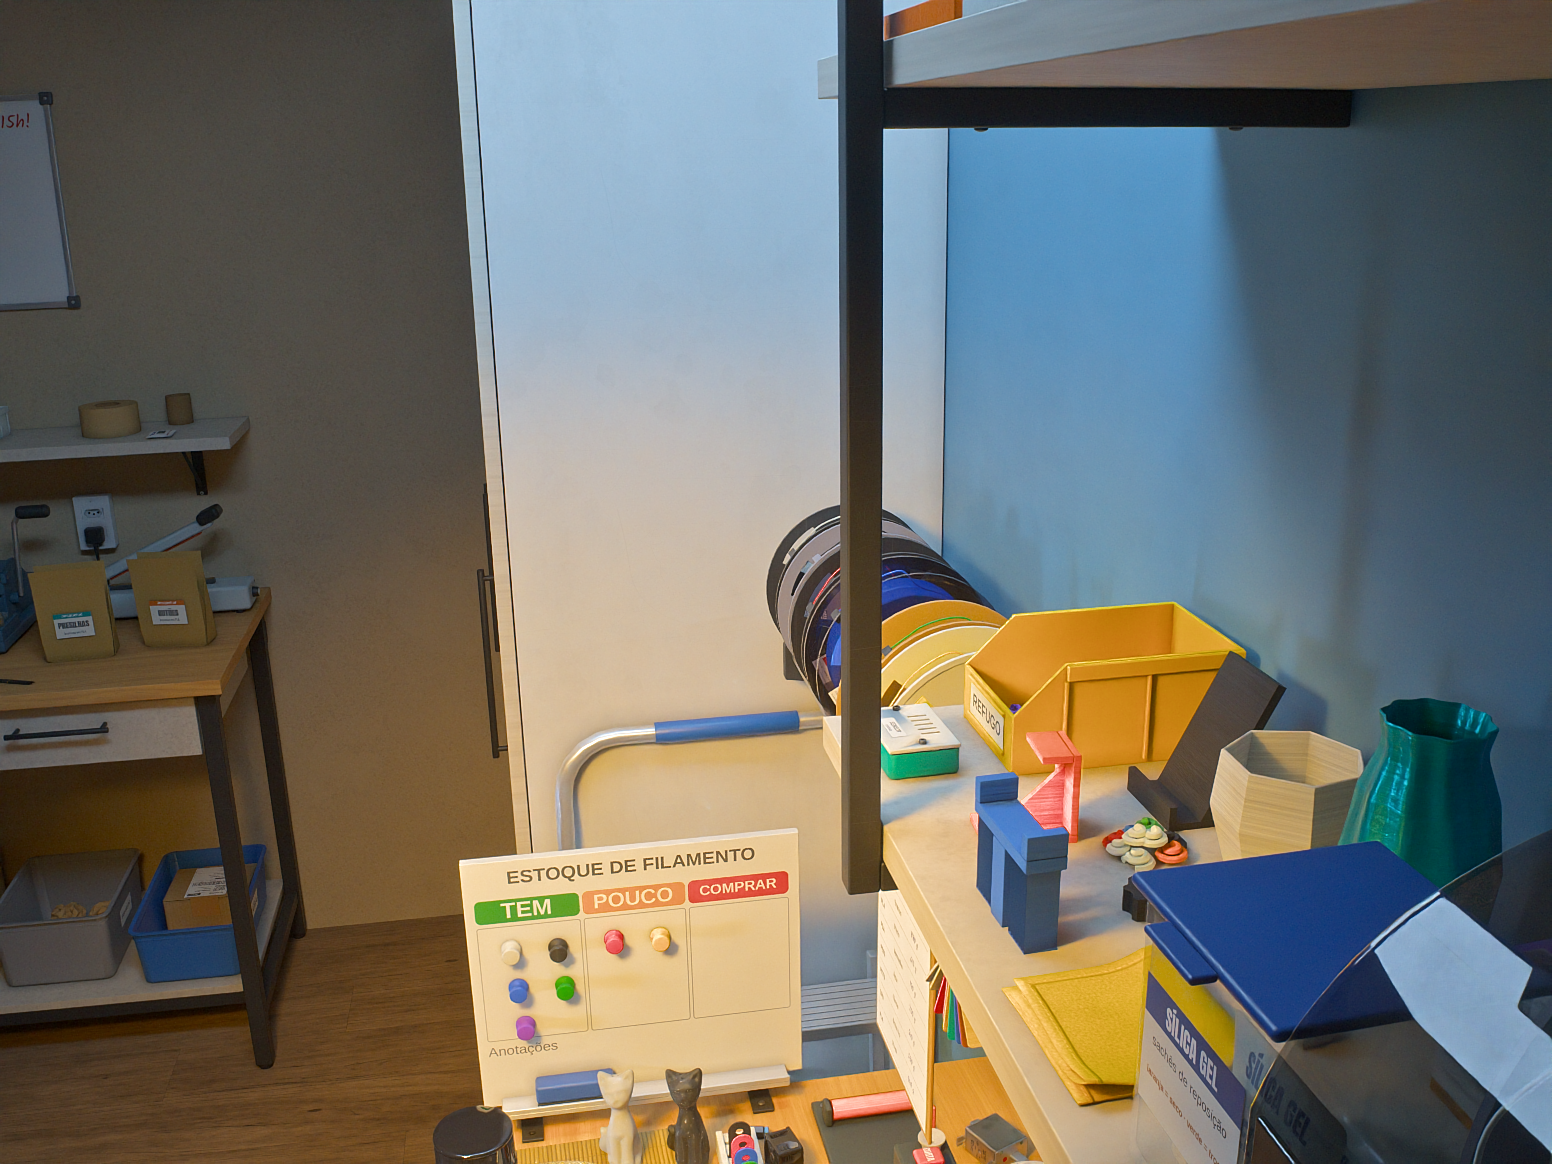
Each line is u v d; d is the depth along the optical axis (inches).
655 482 65.64
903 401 66.72
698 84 60.87
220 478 121.23
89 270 114.40
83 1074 112.94
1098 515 49.88
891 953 44.10
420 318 120.52
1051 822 35.42
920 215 64.31
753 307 64.13
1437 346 30.41
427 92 115.37
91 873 124.63
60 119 110.70
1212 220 40.04
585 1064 60.46
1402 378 31.76
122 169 112.67
